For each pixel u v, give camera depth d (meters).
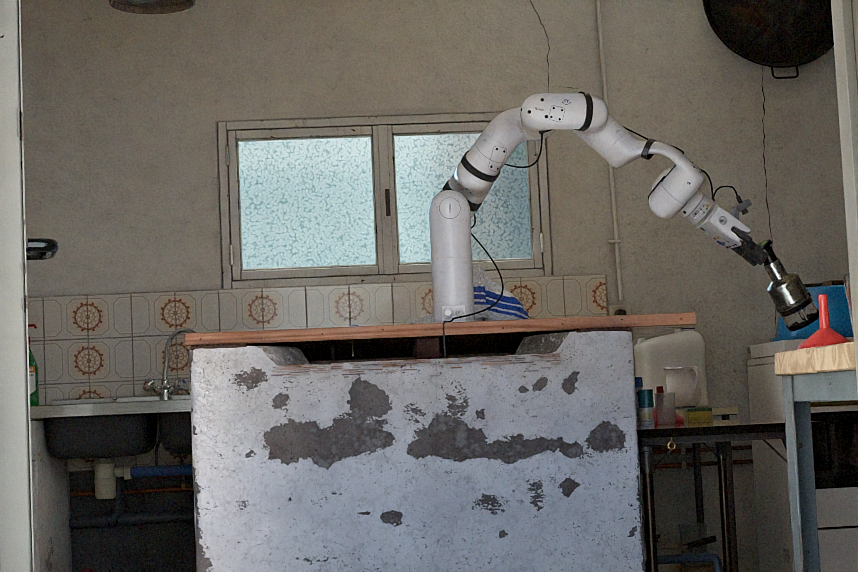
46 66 5.444
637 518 3.282
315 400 3.263
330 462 3.254
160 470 5.016
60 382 5.345
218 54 5.483
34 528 4.776
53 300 5.368
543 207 5.499
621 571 3.270
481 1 5.555
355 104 5.497
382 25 5.527
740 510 5.457
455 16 5.545
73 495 5.296
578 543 3.270
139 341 5.373
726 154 5.559
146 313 5.382
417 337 3.392
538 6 5.565
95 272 5.395
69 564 5.305
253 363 3.261
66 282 5.387
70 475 5.323
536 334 3.509
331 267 5.446
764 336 5.514
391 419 3.268
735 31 5.503
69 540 5.312
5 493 1.684
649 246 5.516
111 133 5.438
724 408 4.934
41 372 5.345
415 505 3.258
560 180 5.518
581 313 5.471
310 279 5.429
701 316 5.506
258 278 5.421
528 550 3.263
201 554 3.222
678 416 4.156
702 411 4.036
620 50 5.570
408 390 3.275
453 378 3.284
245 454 3.245
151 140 5.444
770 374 5.181
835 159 5.581
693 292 5.512
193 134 5.455
